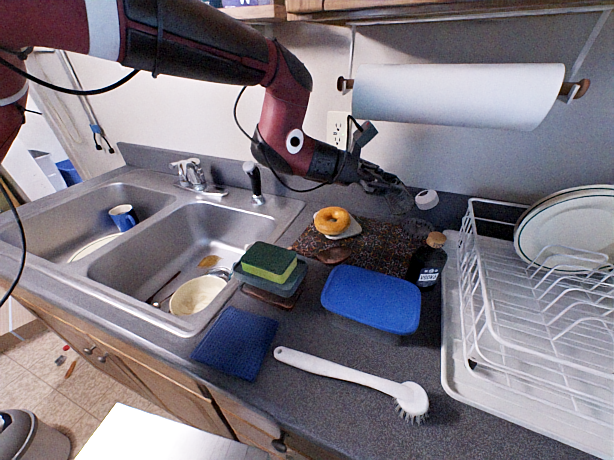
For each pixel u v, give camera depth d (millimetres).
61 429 1135
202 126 899
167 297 762
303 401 385
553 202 462
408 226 724
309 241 690
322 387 399
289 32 626
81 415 1176
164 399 876
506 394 380
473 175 645
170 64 308
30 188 1916
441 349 433
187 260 900
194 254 925
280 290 457
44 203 895
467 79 371
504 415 351
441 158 652
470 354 428
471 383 393
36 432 927
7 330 1421
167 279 831
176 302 664
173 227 845
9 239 777
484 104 372
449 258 616
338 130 715
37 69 1073
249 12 505
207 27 307
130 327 492
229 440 456
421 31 530
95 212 984
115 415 491
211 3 572
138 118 1002
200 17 301
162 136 1006
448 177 671
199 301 711
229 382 407
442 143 631
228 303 533
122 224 1008
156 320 499
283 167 516
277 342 461
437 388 395
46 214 854
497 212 653
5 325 1447
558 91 337
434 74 386
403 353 440
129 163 1159
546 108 349
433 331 472
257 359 428
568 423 349
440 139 628
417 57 557
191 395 619
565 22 452
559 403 370
